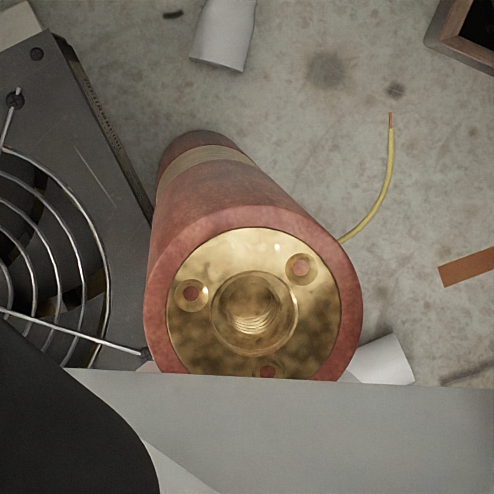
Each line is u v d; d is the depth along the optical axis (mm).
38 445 71
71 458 70
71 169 480
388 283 580
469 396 175
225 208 226
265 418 163
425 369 586
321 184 572
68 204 490
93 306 494
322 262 228
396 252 578
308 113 568
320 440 157
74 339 488
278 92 566
